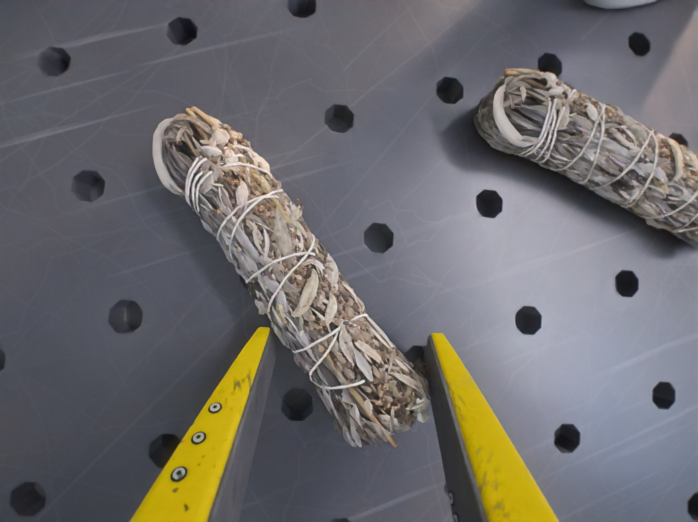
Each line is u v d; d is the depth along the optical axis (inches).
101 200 5.21
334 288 4.61
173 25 5.61
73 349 5.01
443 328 5.63
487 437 3.44
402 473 5.40
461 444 3.41
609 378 5.89
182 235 5.30
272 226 4.39
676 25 6.58
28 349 4.95
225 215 4.40
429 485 5.43
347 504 5.28
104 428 4.98
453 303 5.68
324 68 5.73
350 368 4.37
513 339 5.75
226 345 5.25
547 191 6.01
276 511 5.16
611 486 5.76
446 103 5.92
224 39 5.59
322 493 5.25
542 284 5.88
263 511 5.14
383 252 5.85
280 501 5.17
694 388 6.06
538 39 6.21
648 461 5.86
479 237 5.81
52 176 5.15
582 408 5.80
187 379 5.16
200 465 3.10
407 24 5.95
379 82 5.82
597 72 6.30
